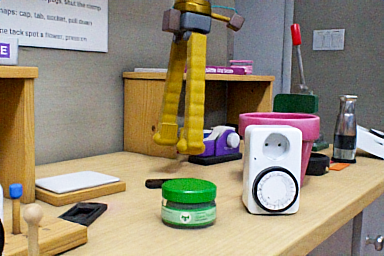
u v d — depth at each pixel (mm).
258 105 1432
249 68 1372
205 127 1421
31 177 649
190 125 712
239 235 541
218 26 1436
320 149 1204
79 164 944
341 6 2476
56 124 960
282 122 717
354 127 1019
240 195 726
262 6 2765
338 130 1027
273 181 613
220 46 1455
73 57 982
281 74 2719
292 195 618
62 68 961
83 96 1013
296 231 561
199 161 970
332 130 2552
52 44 929
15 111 646
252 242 519
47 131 942
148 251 485
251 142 614
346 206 687
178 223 555
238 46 2885
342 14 2476
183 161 1005
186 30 743
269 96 1407
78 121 1007
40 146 931
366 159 1088
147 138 1070
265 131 613
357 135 1103
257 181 612
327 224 620
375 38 2381
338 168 955
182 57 803
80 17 982
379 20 2363
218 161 988
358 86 2450
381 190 865
